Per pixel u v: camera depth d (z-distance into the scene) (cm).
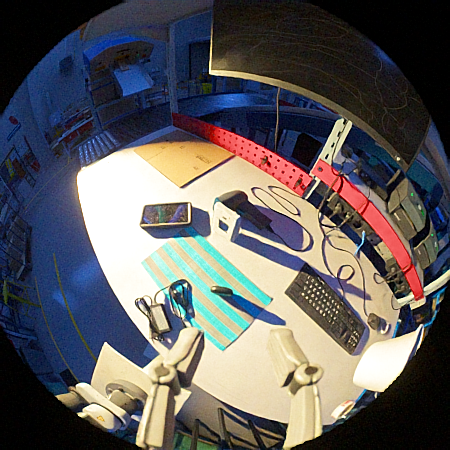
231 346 29.2
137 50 59.8
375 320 23.9
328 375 18.6
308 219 51.5
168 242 44.3
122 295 34.3
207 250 43.6
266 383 21.7
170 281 38.1
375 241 39.1
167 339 29.2
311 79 14.6
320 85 14.4
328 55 7.6
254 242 45.7
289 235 47.4
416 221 17.6
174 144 74.3
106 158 70.4
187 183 58.2
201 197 54.5
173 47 39.7
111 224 46.6
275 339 5.5
